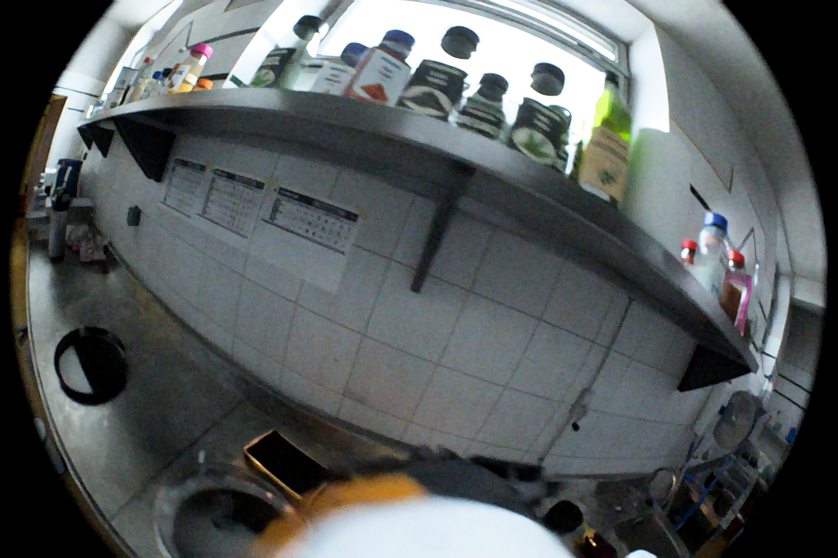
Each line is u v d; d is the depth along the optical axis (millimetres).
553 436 636
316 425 629
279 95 238
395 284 604
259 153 582
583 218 241
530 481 101
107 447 149
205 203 607
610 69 698
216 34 515
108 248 639
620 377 601
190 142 587
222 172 593
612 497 605
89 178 660
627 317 578
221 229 612
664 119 495
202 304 653
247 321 645
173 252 641
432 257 425
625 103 730
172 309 670
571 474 657
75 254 436
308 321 630
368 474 124
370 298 612
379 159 477
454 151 238
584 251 497
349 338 628
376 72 279
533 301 590
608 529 425
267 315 637
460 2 705
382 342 625
